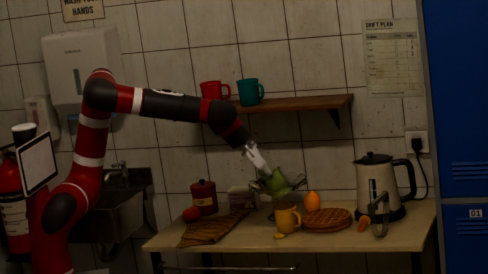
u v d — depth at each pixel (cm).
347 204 344.8
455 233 295.8
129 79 369.2
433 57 283.0
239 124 310.2
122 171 374.3
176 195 376.2
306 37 339.6
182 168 371.9
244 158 361.3
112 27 361.4
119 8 362.2
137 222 366.5
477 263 295.9
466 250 296.0
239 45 349.3
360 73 336.3
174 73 361.7
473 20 275.6
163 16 356.7
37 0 374.0
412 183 321.2
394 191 319.7
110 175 369.8
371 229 314.3
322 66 340.5
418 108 332.3
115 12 363.3
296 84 345.8
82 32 357.1
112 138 379.3
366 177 318.2
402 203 336.9
